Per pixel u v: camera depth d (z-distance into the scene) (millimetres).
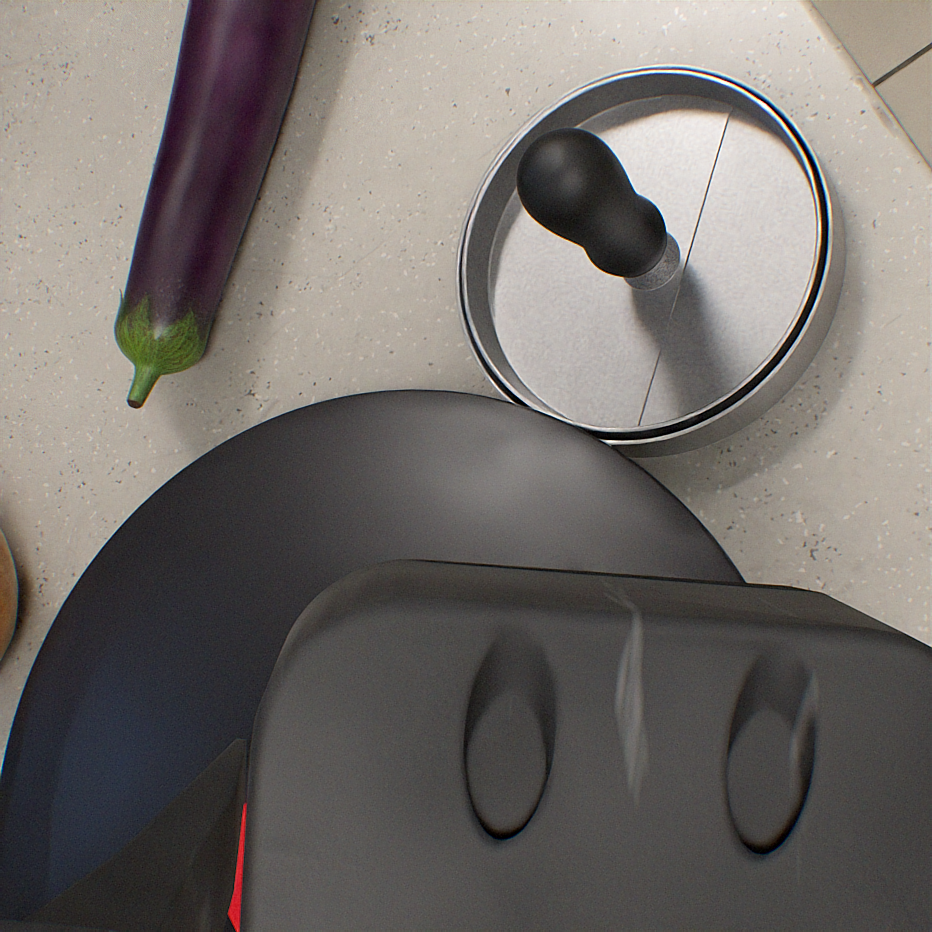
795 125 559
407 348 623
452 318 618
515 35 634
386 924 110
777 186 570
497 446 552
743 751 113
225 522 582
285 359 643
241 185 636
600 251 545
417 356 620
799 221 565
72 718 590
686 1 608
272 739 110
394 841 110
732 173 578
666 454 570
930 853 112
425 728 110
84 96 714
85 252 694
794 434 557
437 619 110
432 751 110
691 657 110
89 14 724
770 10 594
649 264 558
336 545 558
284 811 110
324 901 110
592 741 110
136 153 695
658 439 555
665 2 611
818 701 111
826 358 558
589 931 111
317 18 673
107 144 703
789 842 111
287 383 640
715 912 111
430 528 547
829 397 555
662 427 554
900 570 533
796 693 112
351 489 564
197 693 564
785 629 111
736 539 557
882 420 546
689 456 570
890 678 111
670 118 591
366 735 110
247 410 645
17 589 643
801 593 133
